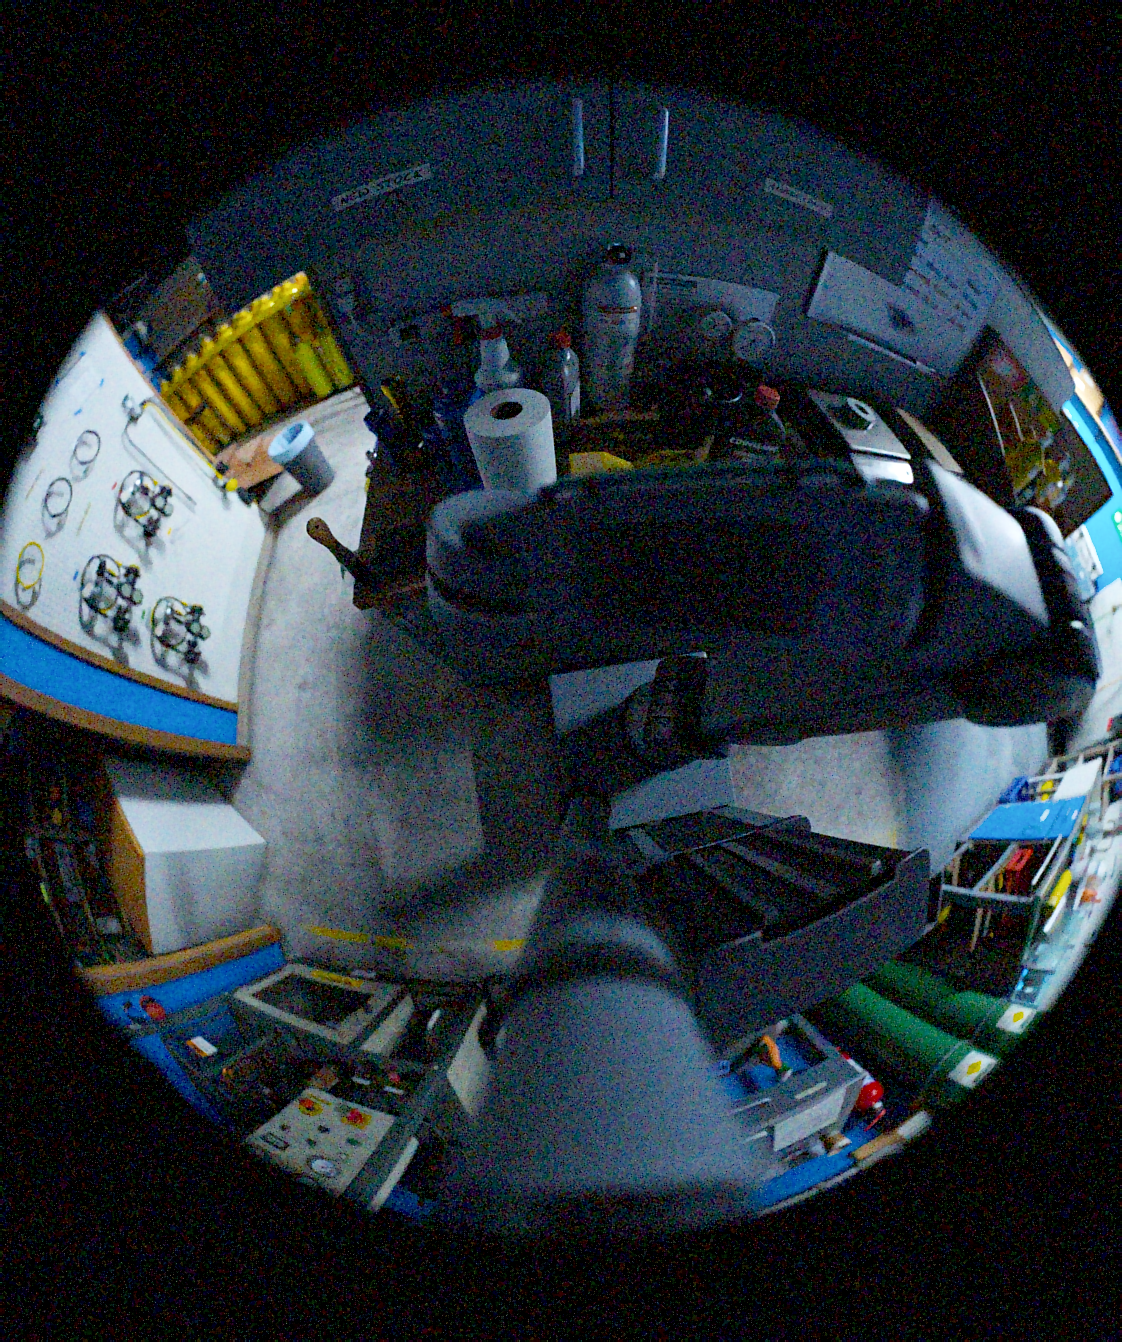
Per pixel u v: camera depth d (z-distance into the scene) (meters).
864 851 0.217
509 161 0.100
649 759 0.572
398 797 1.323
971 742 1.260
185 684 1.009
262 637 1.549
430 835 1.280
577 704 0.643
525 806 1.313
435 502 0.626
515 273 0.412
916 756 1.278
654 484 0.136
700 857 0.344
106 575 0.526
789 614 0.122
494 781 1.341
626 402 0.682
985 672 0.091
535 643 1.022
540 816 1.301
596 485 0.139
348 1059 0.473
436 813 1.306
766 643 0.135
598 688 0.650
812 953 0.154
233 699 1.332
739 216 0.165
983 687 0.092
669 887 0.298
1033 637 0.060
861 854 0.214
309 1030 0.518
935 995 0.441
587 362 0.588
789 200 0.112
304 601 1.596
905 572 0.085
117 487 0.490
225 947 0.715
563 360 0.492
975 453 0.540
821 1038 0.495
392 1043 0.688
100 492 0.394
